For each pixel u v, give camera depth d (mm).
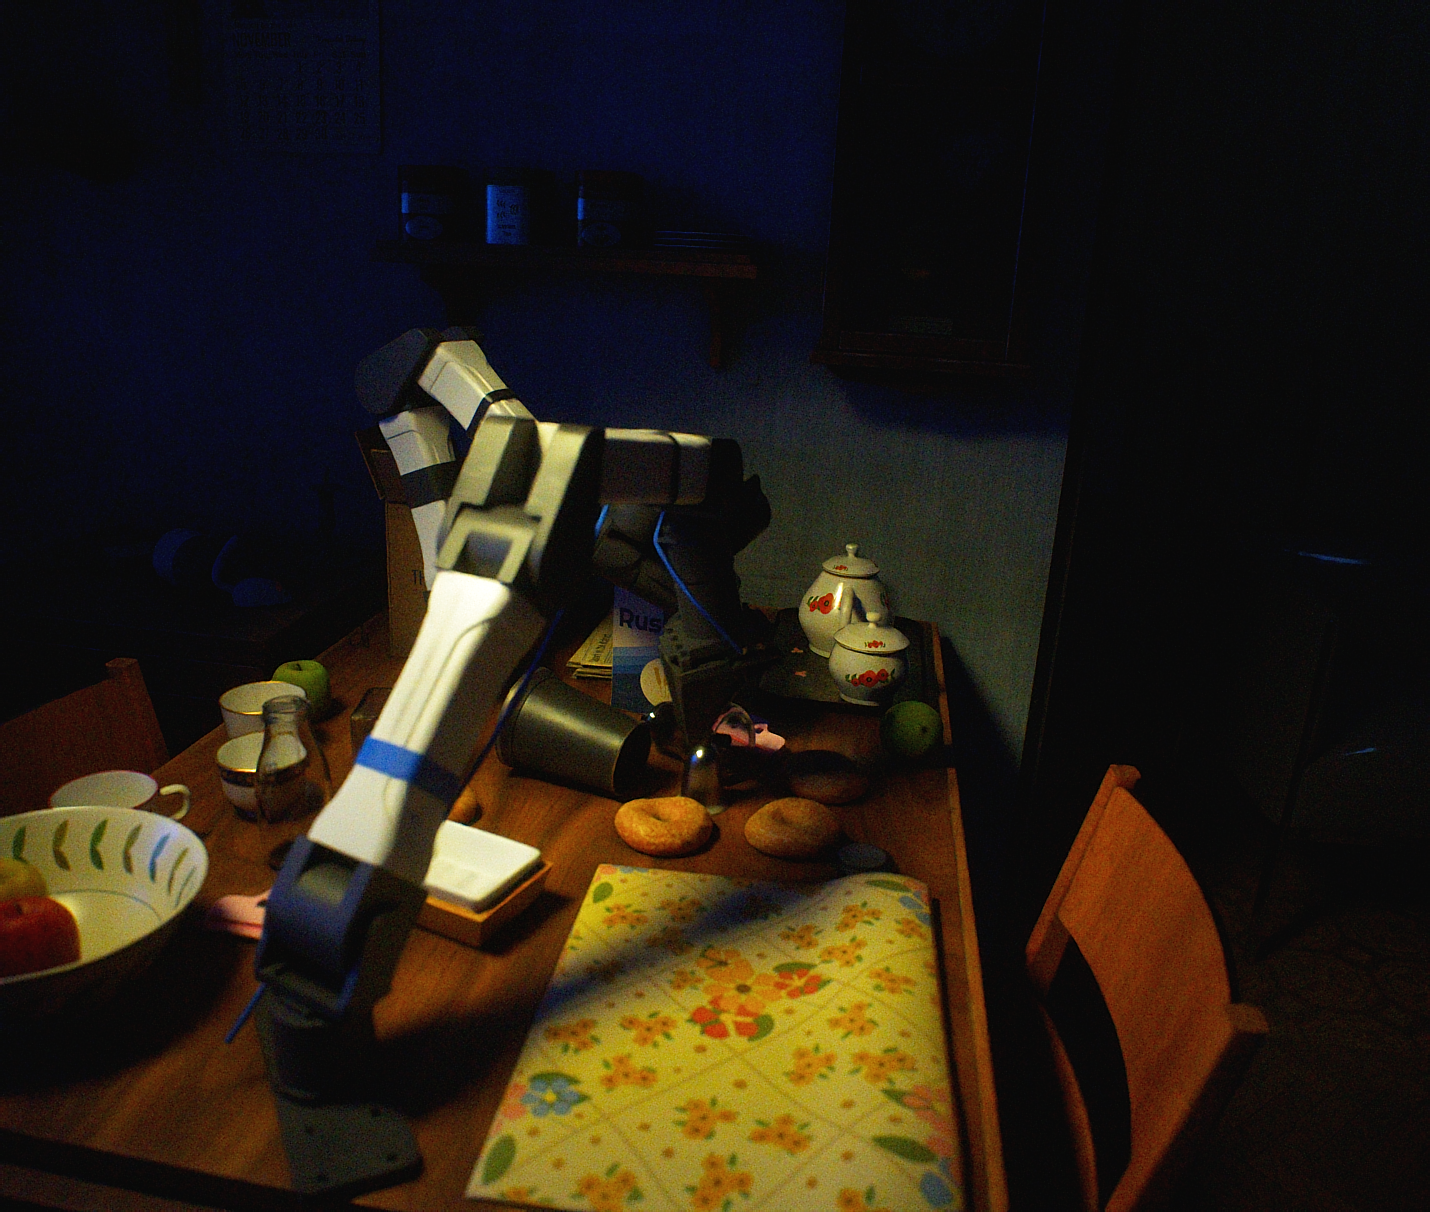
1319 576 2463
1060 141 1408
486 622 730
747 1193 634
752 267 1462
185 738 1464
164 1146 650
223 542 1729
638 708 1311
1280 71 2909
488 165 1636
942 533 1691
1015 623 1713
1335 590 2448
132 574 1628
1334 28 2857
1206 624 2497
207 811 1039
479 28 1581
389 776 696
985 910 1864
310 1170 628
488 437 784
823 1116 691
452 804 739
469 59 1596
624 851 1012
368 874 663
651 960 852
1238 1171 1647
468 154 1636
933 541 1696
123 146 1677
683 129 1579
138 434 1855
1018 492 1654
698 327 1658
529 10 1563
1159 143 3010
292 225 1709
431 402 1255
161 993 785
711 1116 696
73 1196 638
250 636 1404
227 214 1720
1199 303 3114
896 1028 759
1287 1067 1876
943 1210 617
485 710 748
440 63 1604
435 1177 643
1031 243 1423
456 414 1186
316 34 1614
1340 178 2961
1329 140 2938
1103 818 995
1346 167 2950
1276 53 2898
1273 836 2098
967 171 1416
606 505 924
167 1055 725
